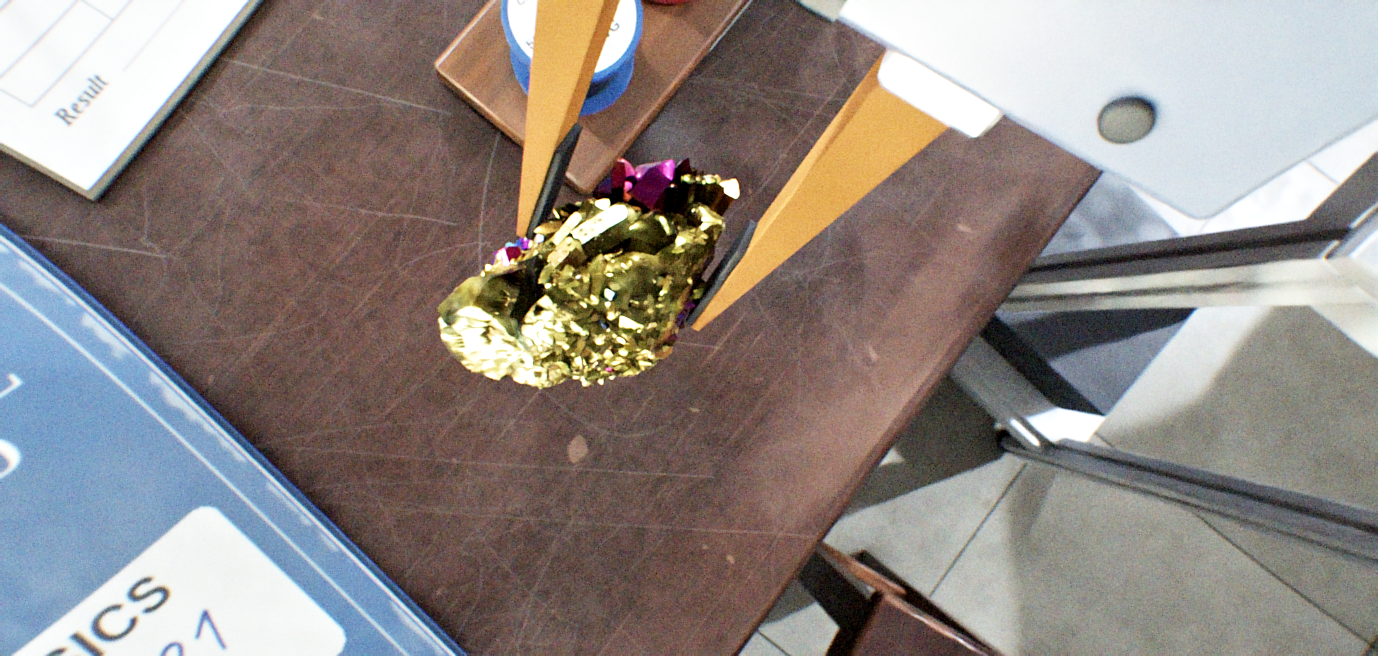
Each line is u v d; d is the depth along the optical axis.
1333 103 0.090
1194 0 0.086
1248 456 1.370
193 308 0.317
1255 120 0.093
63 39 0.311
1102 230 1.070
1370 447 1.396
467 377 0.330
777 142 0.351
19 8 0.310
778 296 0.350
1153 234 1.080
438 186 0.331
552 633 0.333
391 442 0.326
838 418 0.352
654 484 0.340
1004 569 1.306
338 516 0.322
